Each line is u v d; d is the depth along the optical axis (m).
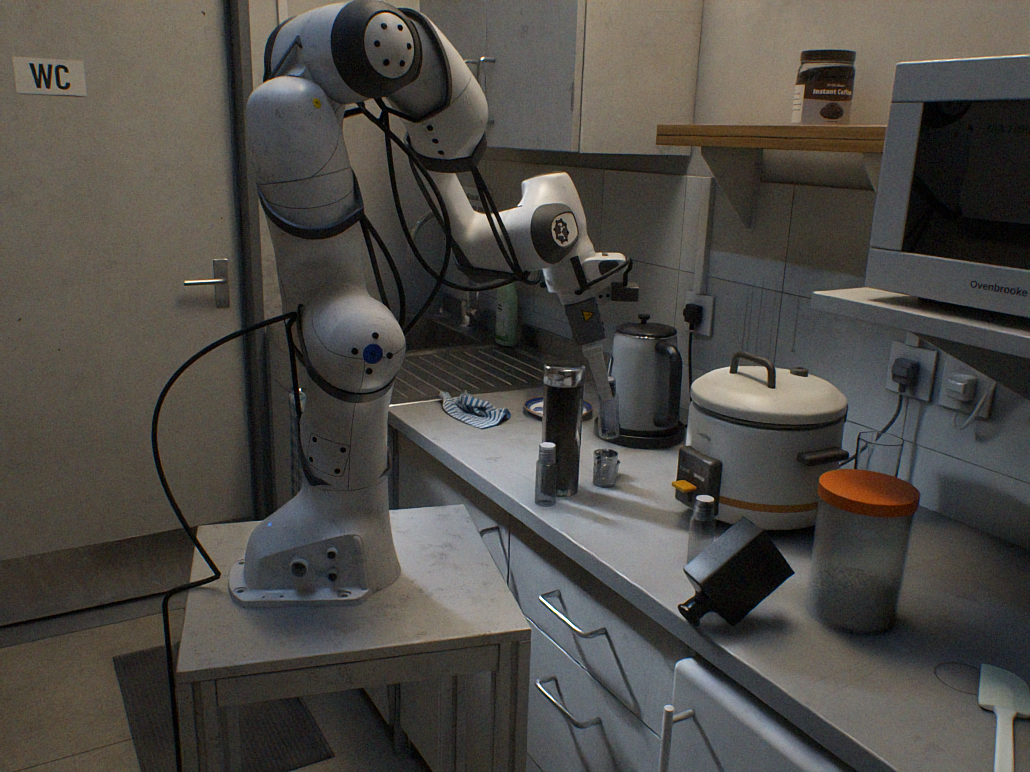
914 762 0.857
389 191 2.807
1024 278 0.901
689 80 1.815
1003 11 1.272
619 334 1.709
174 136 2.562
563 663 1.432
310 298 1.091
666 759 1.080
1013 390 1.219
